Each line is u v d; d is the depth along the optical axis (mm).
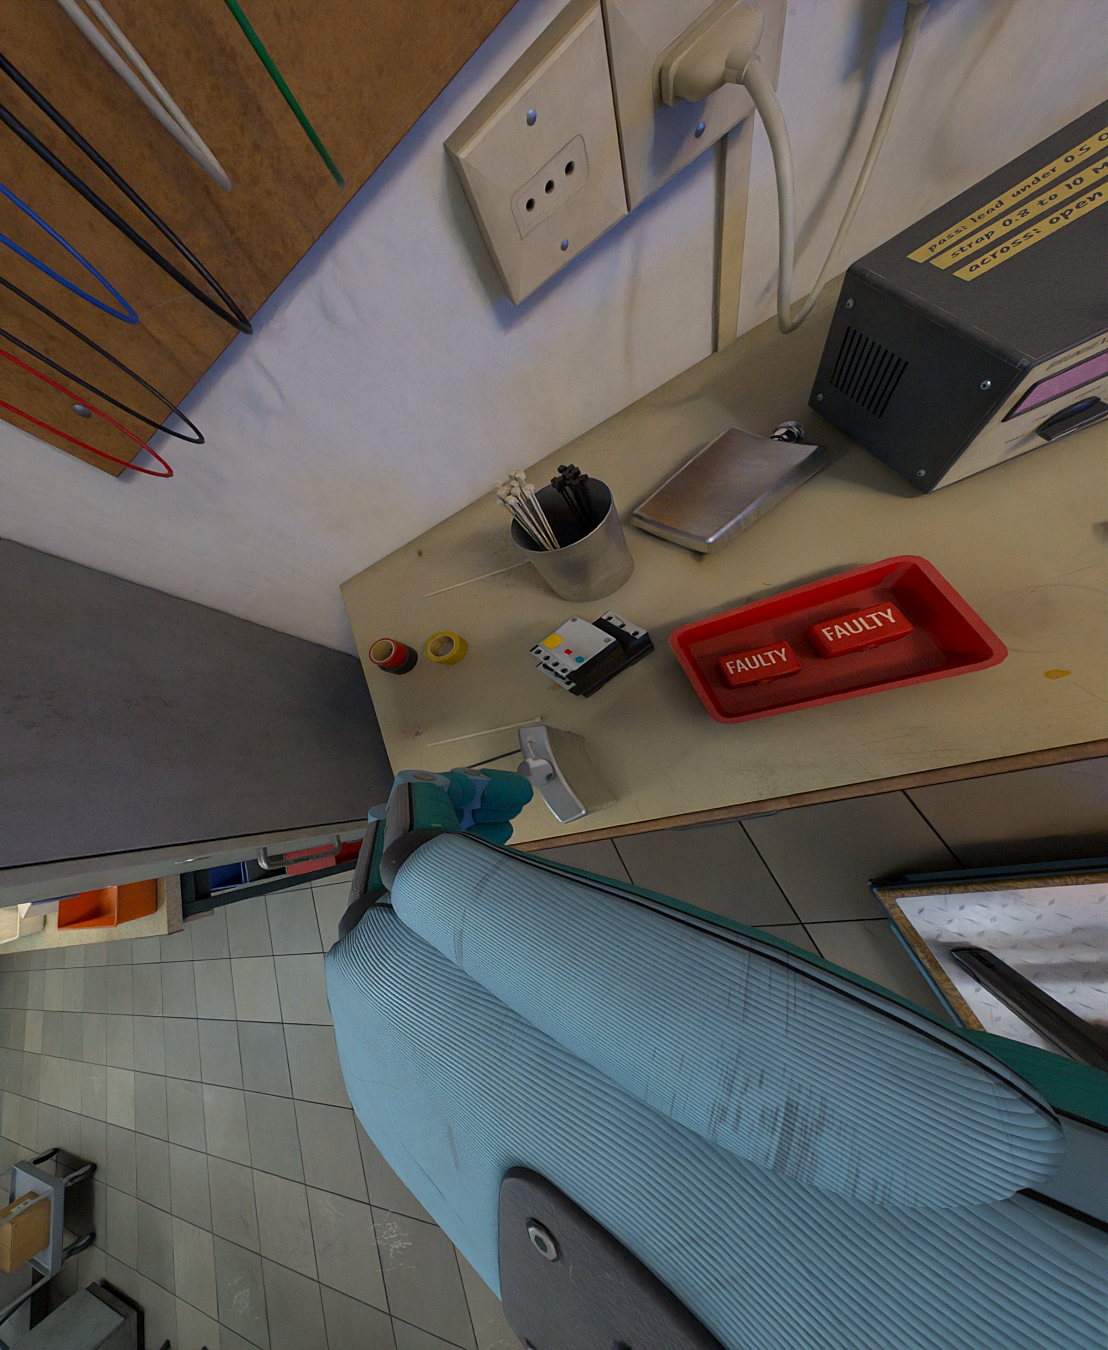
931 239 216
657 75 209
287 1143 1566
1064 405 222
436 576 497
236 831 438
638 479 389
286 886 1098
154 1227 1859
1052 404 219
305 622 669
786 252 221
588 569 333
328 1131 1483
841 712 284
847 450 310
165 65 185
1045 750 236
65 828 327
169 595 515
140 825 369
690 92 203
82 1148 2270
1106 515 240
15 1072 2865
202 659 509
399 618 516
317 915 1698
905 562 261
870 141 265
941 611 254
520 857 56
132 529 431
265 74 192
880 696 275
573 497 329
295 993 1682
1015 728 243
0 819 300
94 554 451
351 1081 64
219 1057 1843
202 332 277
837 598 294
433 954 53
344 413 361
